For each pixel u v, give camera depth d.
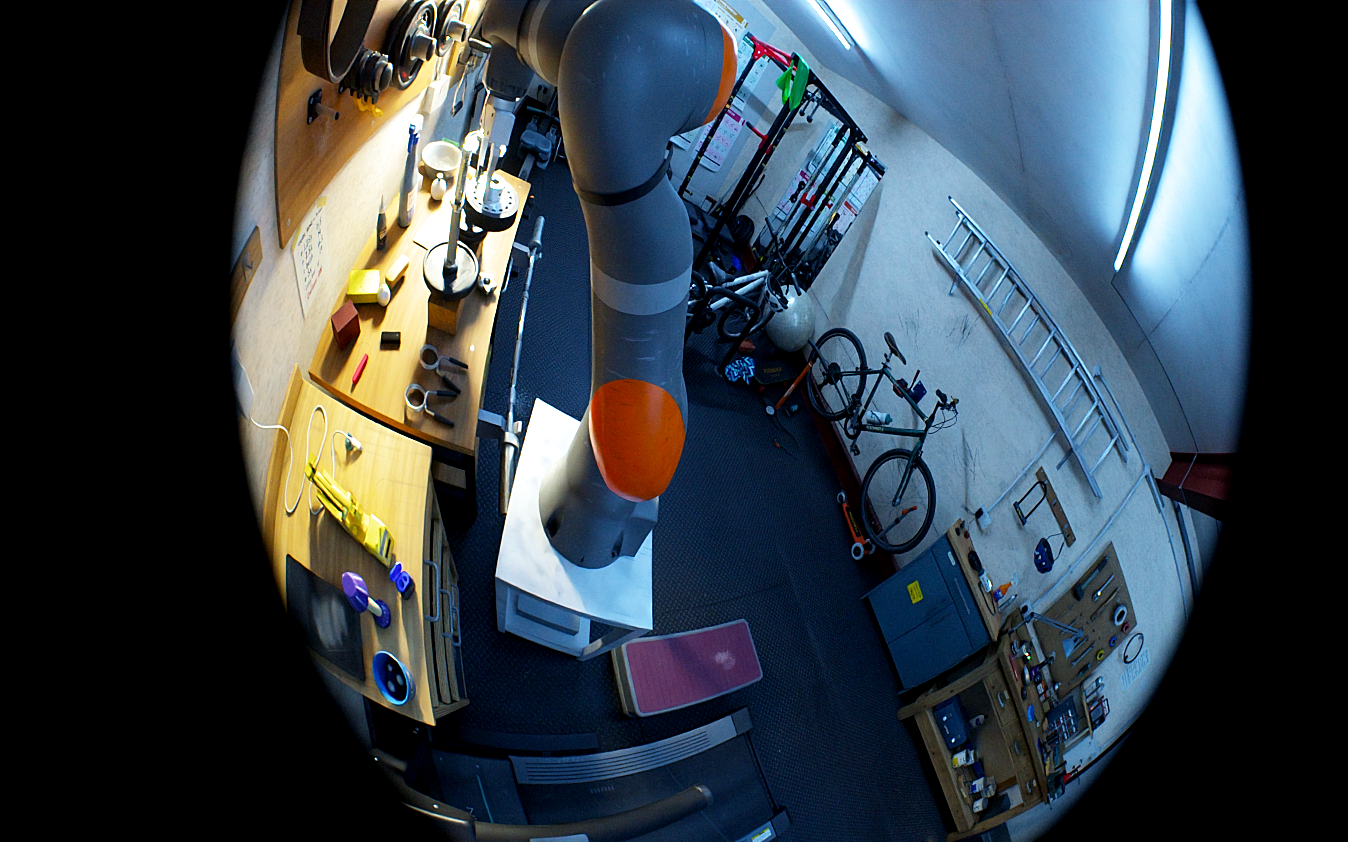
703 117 0.340
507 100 0.465
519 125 3.104
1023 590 1.402
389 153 0.558
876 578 2.334
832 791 0.888
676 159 4.527
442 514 0.873
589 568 0.608
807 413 3.361
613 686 0.930
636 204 0.312
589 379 1.938
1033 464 1.653
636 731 0.833
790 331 3.301
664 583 1.425
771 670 1.373
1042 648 1.066
